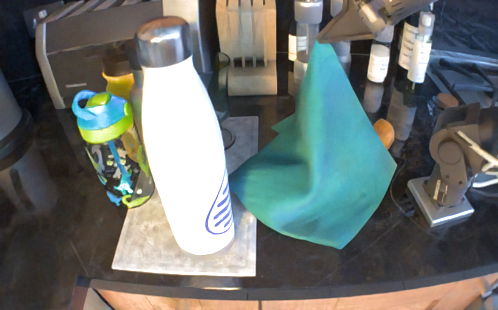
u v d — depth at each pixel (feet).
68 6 2.082
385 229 1.372
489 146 1.051
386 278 1.196
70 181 1.694
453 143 1.118
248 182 1.477
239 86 2.187
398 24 2.426
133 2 1.810
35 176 1.738
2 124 1.843
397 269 1.219
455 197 1.294
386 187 1.540
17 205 1.568
